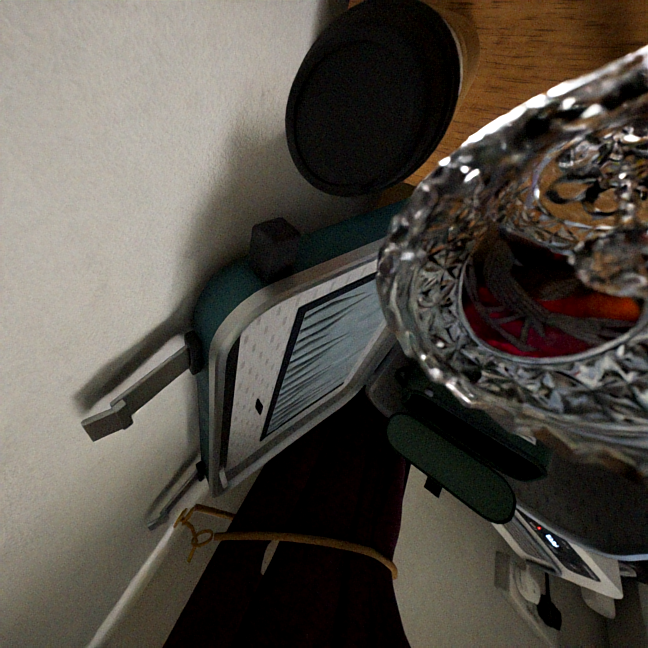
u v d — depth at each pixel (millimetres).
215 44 164
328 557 572
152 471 391
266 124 230
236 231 269
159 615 653
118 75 133
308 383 472
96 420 207
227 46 171
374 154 126
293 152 146
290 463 688
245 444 502
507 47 170
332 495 628
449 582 888
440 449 592
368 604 542
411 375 620
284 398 452
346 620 527
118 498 347
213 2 154
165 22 140
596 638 1018
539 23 162
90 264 164
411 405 635
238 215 259
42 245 141
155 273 209
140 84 142
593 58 159
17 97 112
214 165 205
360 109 122
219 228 245
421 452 593
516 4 163
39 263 144
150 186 171
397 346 537
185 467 505
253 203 270
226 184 225
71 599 378
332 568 564
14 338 153
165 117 159
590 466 589
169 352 278
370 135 124
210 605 553
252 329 268
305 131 140
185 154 180
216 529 736
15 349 157
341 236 271
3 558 237
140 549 513
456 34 123
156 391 246
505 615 942
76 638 459
